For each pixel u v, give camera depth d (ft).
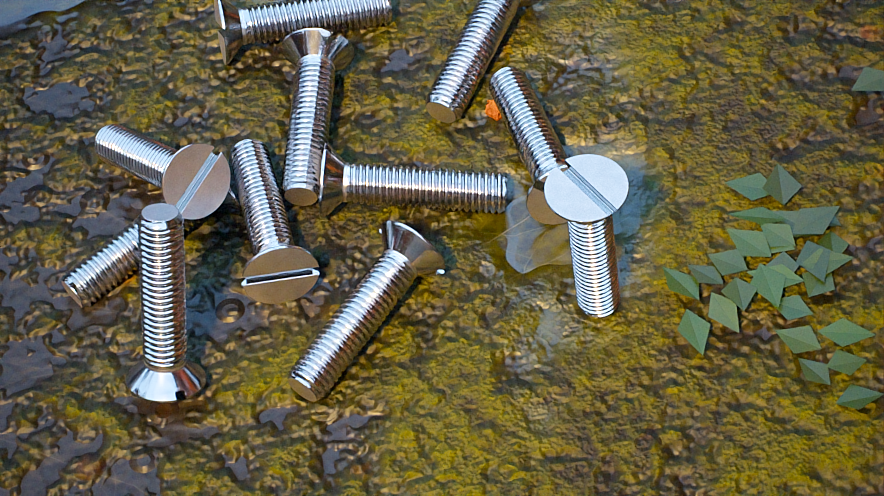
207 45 1.528
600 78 1.483
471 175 1.406
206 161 1.390
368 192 1.403
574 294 1.377
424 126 1.469
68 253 1.426
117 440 1.336
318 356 1.330
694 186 1.422
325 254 1.410
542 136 1.415
